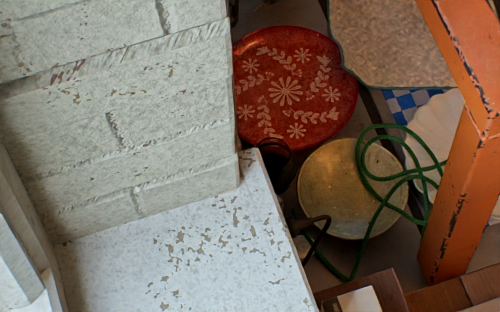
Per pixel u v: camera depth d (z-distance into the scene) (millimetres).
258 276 997
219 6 769
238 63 1933
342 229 1744
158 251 1013
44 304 911
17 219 829
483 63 1244
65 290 996
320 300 1230
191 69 817
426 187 1771
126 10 737
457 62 1269
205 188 1017
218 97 881
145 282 998
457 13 1280
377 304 1116
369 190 1787
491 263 1739
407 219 1782
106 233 1023
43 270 925
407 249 1756
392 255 1752
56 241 1013
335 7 1991
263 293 989
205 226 1024
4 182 780
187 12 762
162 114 876
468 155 1330
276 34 1953
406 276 1733
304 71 1921
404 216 1735
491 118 1218
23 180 900
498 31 1266
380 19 1974
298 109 1883
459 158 1369
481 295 1630
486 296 1629
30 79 771
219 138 944
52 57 756
